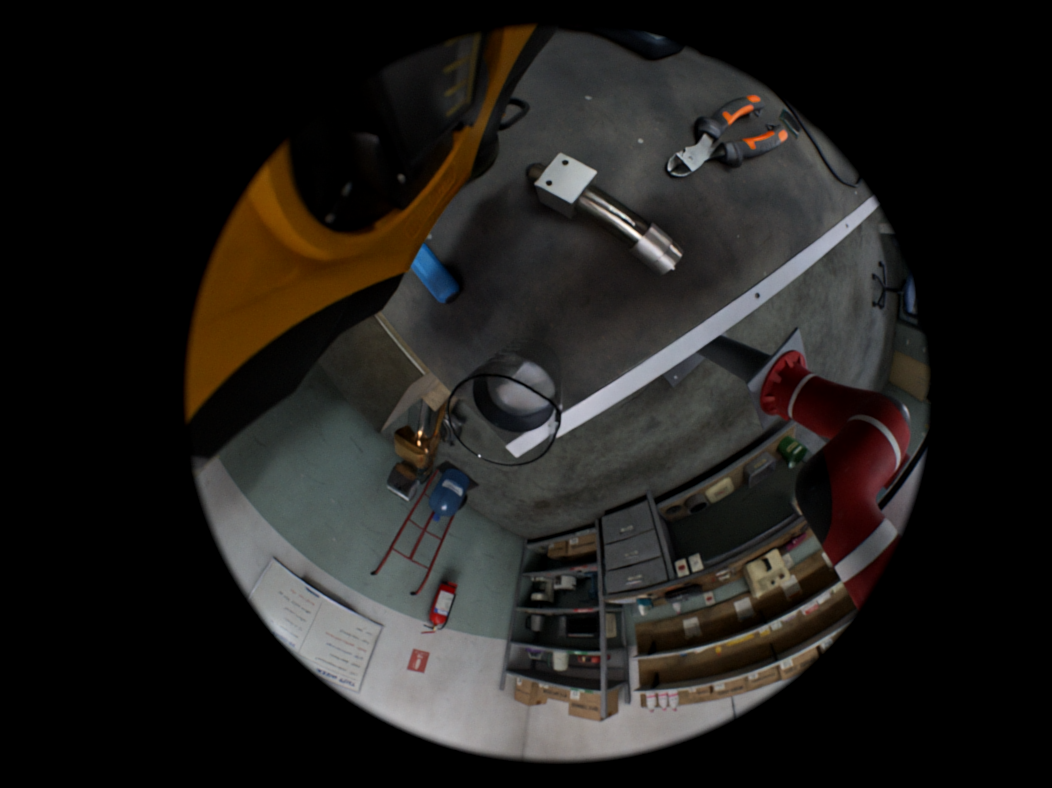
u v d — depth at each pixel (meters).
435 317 0.186
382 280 0.063
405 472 1.066
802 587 0.418
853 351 0.784
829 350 0.862
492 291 0.173
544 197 0.119
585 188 0.104
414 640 0.637
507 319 0.185
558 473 1.577
